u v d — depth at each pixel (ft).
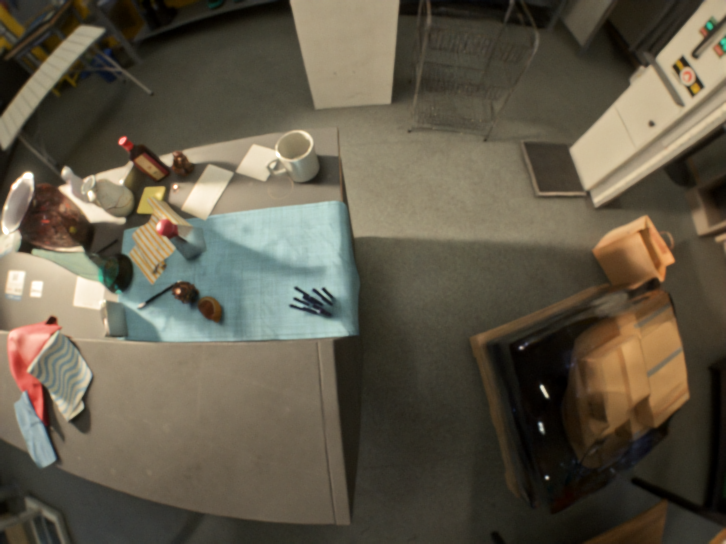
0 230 2.170
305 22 3.690
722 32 1.444
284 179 2.186
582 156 5.103
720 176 4.115
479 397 4.374
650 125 3.144
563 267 4.898
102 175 2.269
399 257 4.971
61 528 3.123
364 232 5.086
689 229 5.102
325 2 3.382
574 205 5.218
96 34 3.818
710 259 4.892
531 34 6.681
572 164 5.295
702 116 2.294
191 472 0.976
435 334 4.648
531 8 7.145
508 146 5.548
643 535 2.564
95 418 1.013
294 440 1.030
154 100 6.122
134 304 1.941
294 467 1.000
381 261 4.957
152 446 0.998
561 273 4.871
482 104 5.835
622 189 4.310
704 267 4.842
